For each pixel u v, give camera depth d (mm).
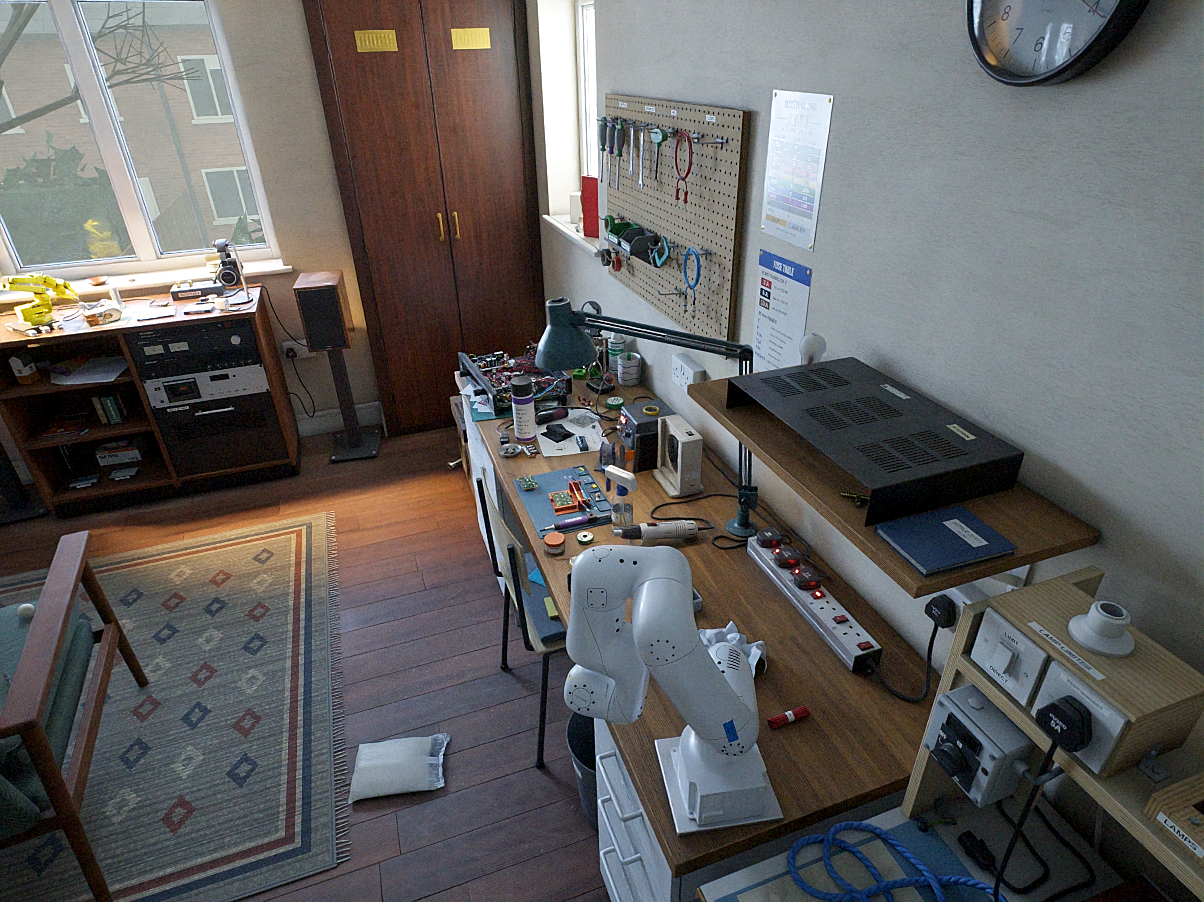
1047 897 998
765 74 1525
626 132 2239
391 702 2249
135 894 1746
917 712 1278
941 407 1186
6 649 1885
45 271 3261
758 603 1537
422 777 1983
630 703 1014
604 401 2435
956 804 1123
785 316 1623
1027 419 1065
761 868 1043
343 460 3601
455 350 3696
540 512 1855
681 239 2010
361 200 3214
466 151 3267
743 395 1341
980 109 1042
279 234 3354
